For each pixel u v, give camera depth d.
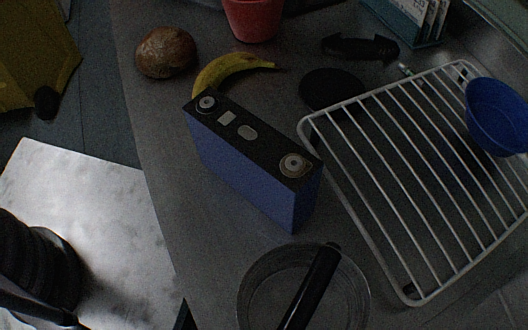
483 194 0.385
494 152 0.367
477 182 0.361
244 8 0.464
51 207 0.625
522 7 0.371
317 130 0.410
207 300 0.345
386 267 0.321
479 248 0.349
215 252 0.373
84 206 0.623
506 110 0.404
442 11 0.482
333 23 0.568
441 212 0.346
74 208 0.621
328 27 0.561
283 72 0.505
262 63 0.499
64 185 0.650
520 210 0.367
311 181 0.299
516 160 0.407
